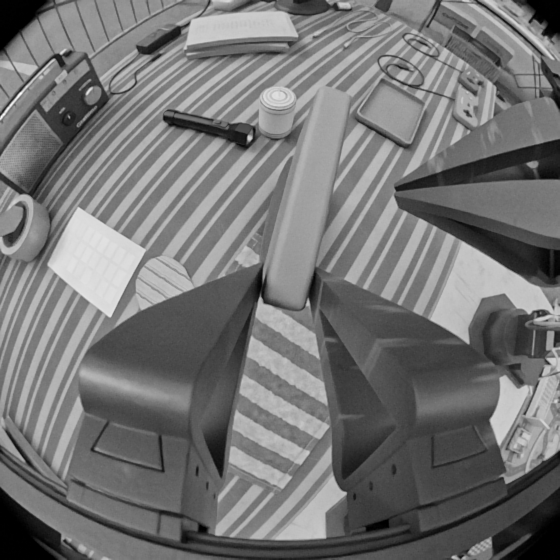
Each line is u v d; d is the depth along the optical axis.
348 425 0.068
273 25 0.399
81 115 0.344
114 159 0.365
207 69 0.414
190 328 0.050
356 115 0.404
